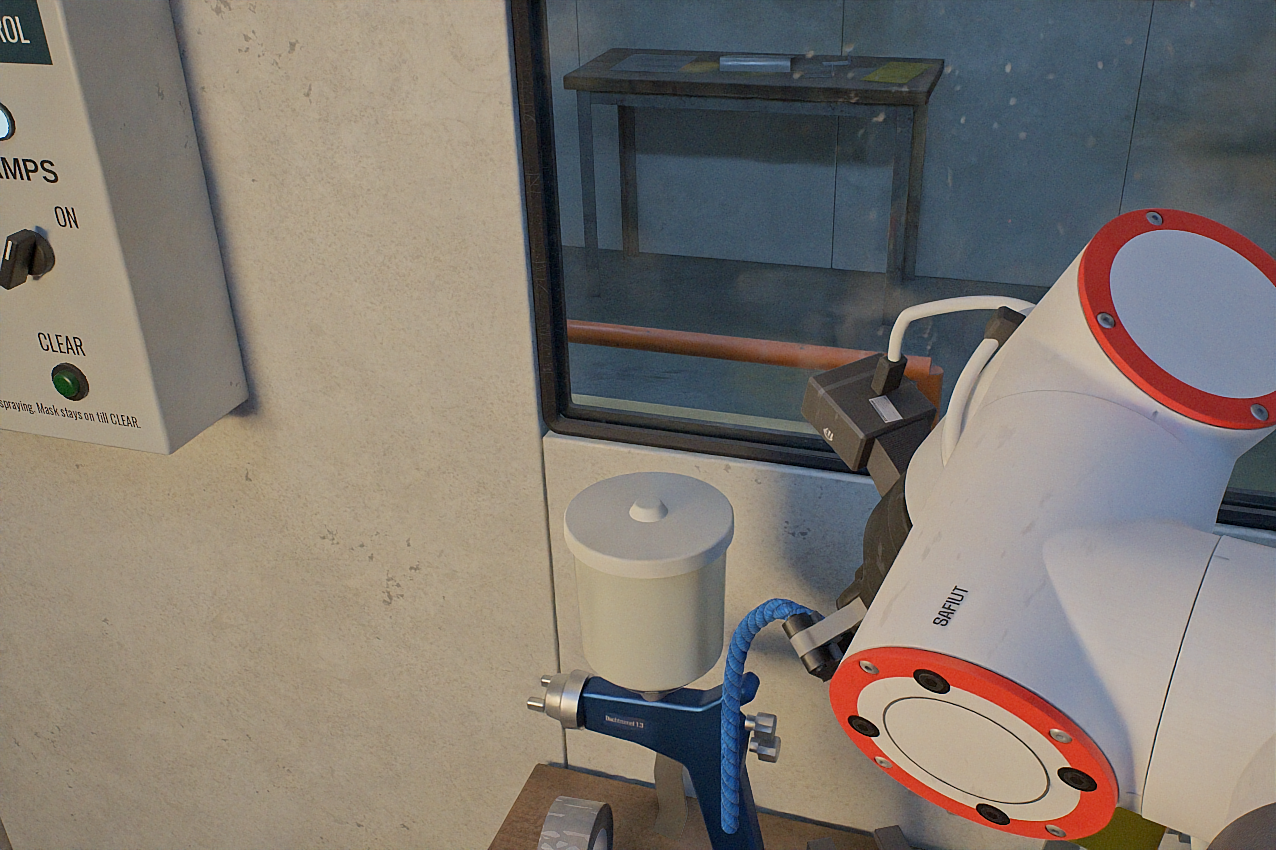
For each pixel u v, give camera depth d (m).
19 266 0.882
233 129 0.927
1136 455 0.339
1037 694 0.296
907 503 0.471
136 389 0.932
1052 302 0.380
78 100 0.824
